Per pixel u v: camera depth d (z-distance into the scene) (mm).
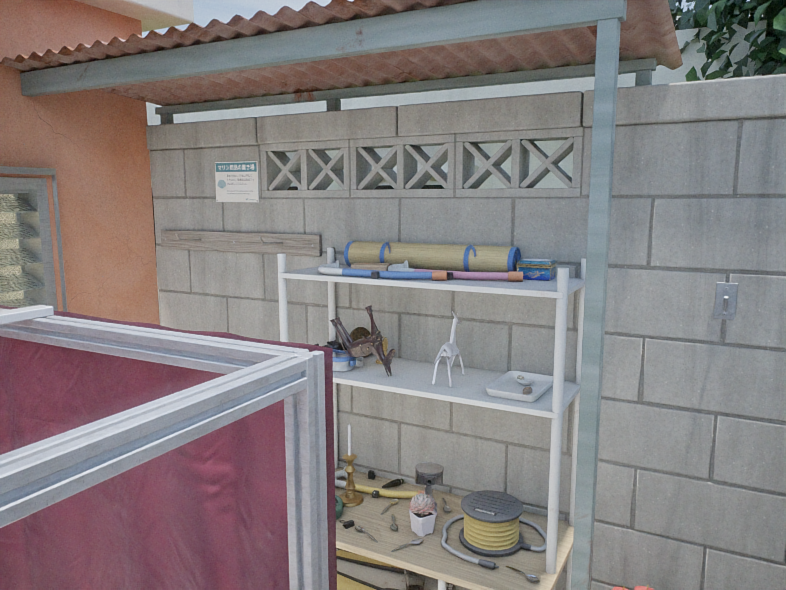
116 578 1166
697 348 1737
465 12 1379
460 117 1955
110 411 1093
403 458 2250
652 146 1720
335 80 2136
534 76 1884
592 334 1345
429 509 1896
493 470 2087
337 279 1898
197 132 2480
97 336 984
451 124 1972
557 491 1666
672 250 1733
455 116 1962
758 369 1674
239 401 701
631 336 1821
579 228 1844
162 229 2670
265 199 2385
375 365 2097
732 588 1781
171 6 2494
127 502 1096
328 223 2263
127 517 1103
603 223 1303
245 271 2483
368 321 2240
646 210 1751
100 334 980
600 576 1961
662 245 1743
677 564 1844
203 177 2519
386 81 2134
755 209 1626
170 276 2687
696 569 1821
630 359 1827
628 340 1822
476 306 2034
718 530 1777
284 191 2341
